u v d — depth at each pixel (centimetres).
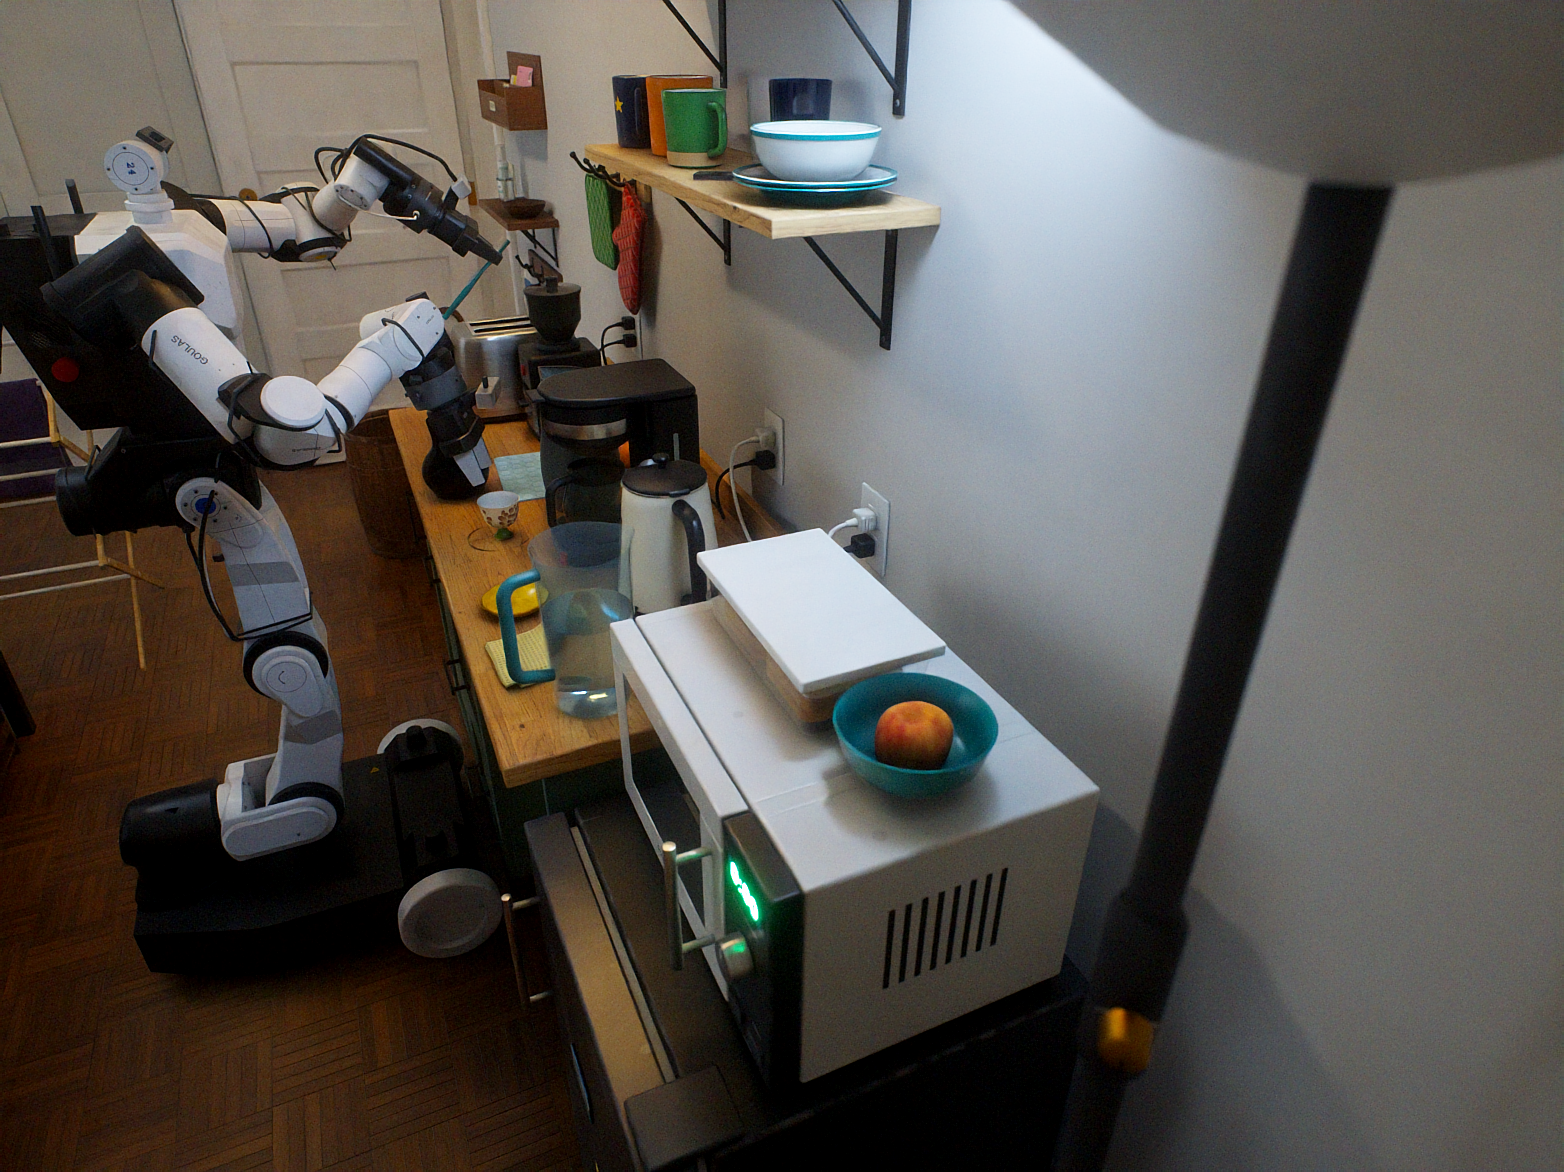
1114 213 82.5
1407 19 20.3
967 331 105.0
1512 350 56.7
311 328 395.9
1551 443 55.9
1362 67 22.1
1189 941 92.6
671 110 125.9
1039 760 88.4
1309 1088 82.6
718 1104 85.8
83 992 194.3
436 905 195.0
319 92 361.4
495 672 133.7
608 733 122.4
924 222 104.4
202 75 344.3
